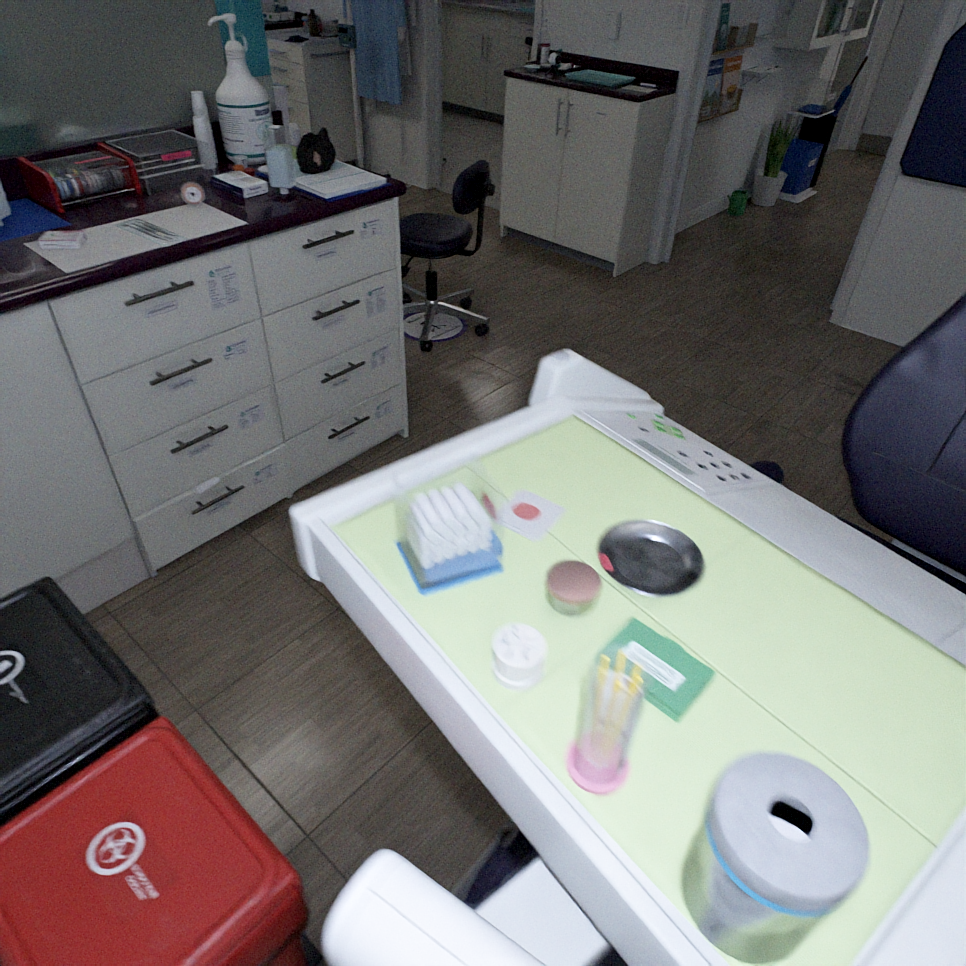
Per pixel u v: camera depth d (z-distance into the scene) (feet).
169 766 3.060
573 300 11.979
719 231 14.780
